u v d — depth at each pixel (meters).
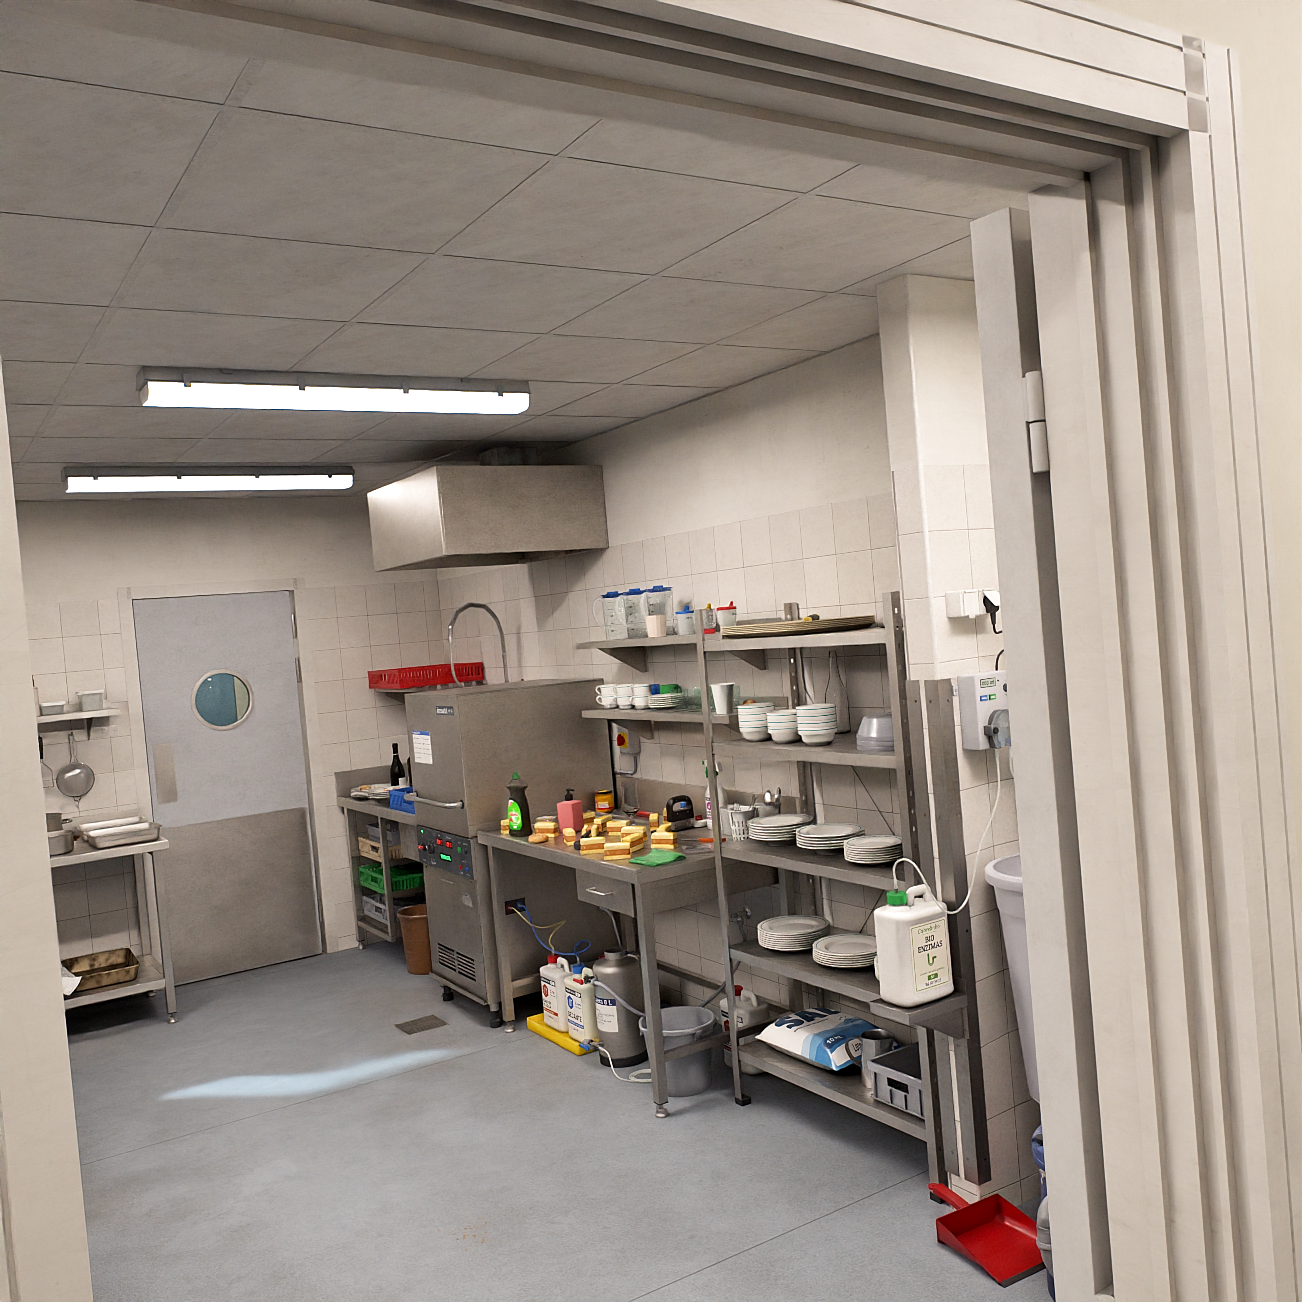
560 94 0.800
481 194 2.398
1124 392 1.005
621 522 5.419
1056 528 1.085
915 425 3.255
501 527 5.235
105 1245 3.607
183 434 4.655
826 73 0.786
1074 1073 1.119
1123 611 1.024
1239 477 0.962
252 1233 3.602
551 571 6.025
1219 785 0.963
